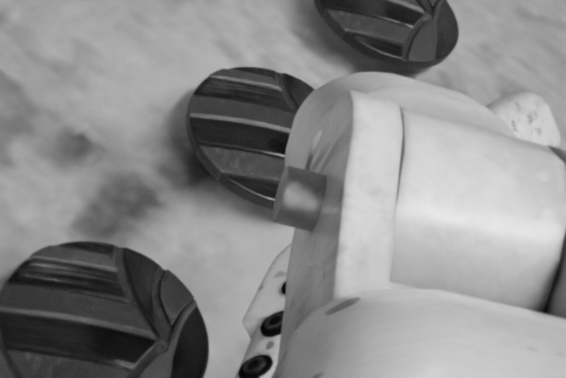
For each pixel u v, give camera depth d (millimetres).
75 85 272
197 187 266
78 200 253
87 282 228
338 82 85
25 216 246
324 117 77
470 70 323
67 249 232
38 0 285
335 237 60
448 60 322
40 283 225
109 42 284
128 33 288
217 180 260
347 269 58
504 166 64
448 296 51
